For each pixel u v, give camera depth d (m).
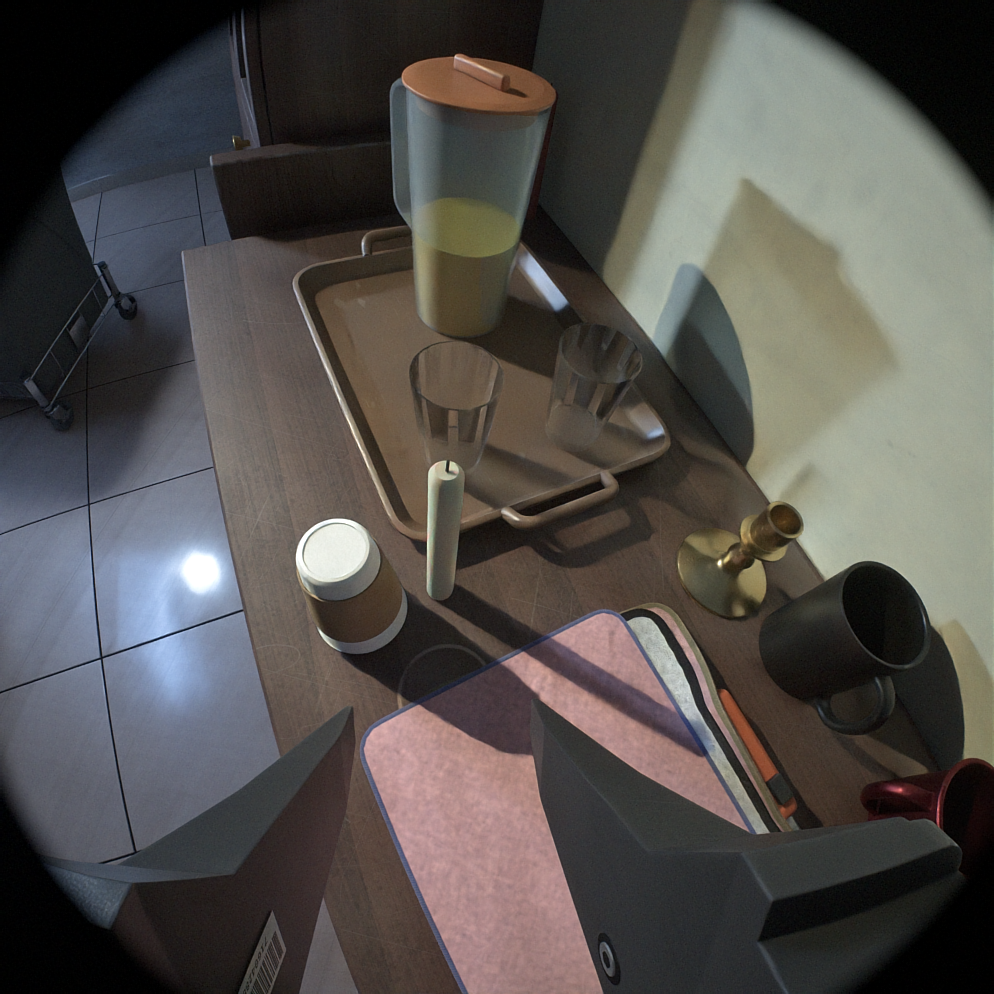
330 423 0.451
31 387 1.132
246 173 0.522
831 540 0.436
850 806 0.353
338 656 0.355
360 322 0.513
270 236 0.570
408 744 0.330
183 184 1.945
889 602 0.356
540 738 0.108
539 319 0.555
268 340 0.488
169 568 1.170
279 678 0.342
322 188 0.577
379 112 0.568
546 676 0.365
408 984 0.267
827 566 0.448
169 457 1.313
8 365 1.088
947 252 0.277
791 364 0.420
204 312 0.496
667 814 0.073
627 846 0.070
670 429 0.510
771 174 0.372
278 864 0.070
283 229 0.599
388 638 0.347
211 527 1.238
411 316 0.528
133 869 0.052
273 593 0.370
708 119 0.404
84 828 0.876
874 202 0.309
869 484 0.386
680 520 0.457
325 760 0.090
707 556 0.427
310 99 0.522
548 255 0.625
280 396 0.457
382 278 0.551
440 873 0.298
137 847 0.884
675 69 0.411
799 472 0.447
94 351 1.449
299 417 0.449
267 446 0.429
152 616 1.110
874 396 0.360
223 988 0.051
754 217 0.402
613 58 0.470
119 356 1.453
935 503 0.339
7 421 1.284
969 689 0.345
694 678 0.367
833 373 0.386
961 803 0.329
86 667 1.029
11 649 1.008
